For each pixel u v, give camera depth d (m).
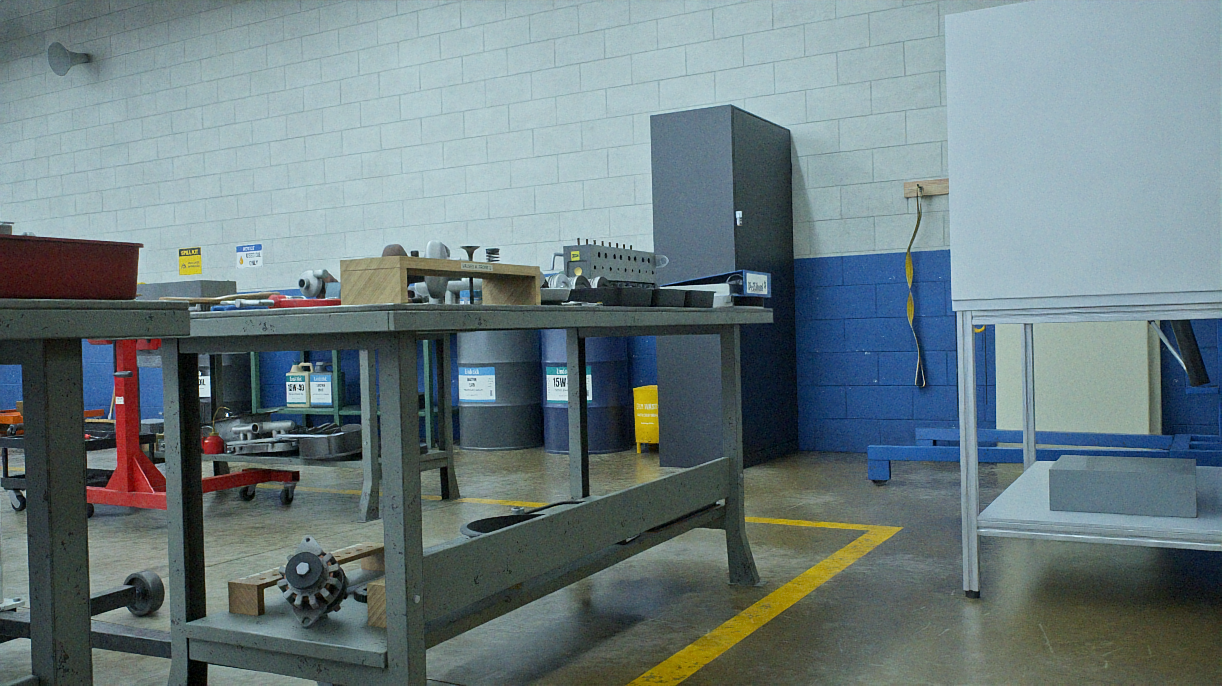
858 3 6.353
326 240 8.536
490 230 7.732
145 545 4.107
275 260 8.826
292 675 1.943
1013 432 5.624
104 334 1.244
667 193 5.955
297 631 1.975
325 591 1.981
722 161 5.785
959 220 2.966
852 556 3.564
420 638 1.844
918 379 6.230
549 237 7.481
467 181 7.825
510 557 2.147
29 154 10.477
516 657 2.560
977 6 6.016
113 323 1.255
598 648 2.614
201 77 9.220
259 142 8.887
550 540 2.286
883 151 6.300
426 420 7.343
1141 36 2.737
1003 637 2.611
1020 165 2.885
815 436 6.550
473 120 7.784
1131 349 5.509
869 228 6.352
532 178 7.540
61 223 10.249
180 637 2.072
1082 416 5.611
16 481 4.985
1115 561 3.386
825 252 6.490
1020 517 2.947
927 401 6.207
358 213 8.360
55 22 10.221
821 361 6.519
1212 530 2.701
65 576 1.276
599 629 2.780
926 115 6.171
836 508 4.500
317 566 1.969
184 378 2.118
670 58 6.979
